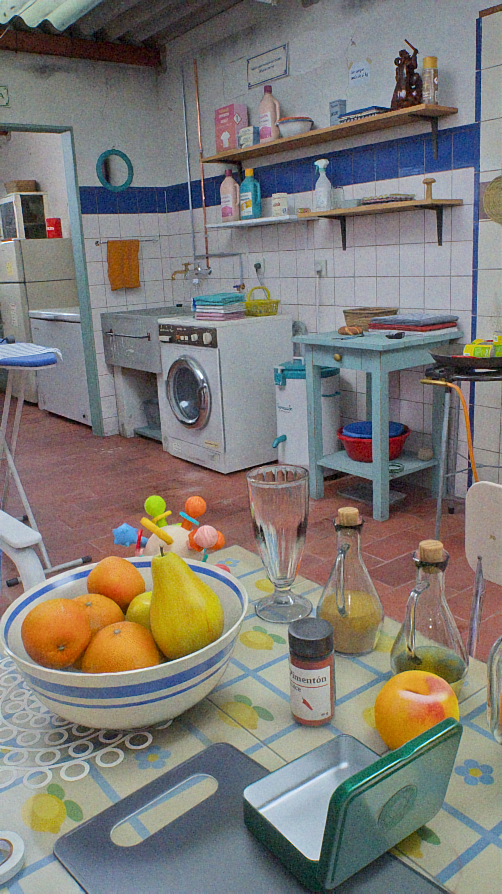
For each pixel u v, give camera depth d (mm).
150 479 4009
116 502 3655
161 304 5143
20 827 568
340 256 3778
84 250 4718
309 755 593
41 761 645
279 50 3816
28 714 714
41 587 756
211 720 691
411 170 3306
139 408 4992
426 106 2926
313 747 645
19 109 4315
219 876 510
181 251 4984
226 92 4259
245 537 3111
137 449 4667
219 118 4151
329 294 3900
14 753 657
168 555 656
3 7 3884
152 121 4854
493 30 2846
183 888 501
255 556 1066
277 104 3751
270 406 4084
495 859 513
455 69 3018
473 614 1177
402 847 529
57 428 5398
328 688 663
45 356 2522
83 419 5300
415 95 3043
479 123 2977
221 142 4181
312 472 3518
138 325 4413
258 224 4215
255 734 667
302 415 3691
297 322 4081
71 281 6240
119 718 615
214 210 4586
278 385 3695
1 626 670
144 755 646
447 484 3503
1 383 6896
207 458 4079
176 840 544
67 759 646
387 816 480
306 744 650
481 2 2861
